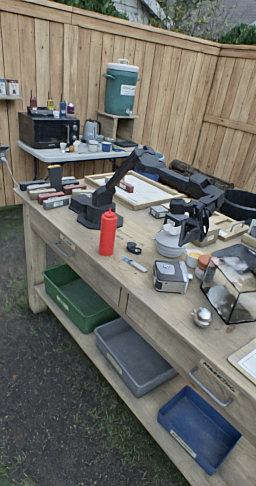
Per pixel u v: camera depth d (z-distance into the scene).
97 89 3.185
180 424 1.222
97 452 1.322
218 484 1.061
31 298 1.941
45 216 1.360
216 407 0.862
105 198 1.327
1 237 2.723
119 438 1.380
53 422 1.407
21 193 1.547
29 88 2.773
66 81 2.930
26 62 2.656
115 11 3.821
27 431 1.361
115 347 1.514
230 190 2.864
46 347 1.761
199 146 4.587
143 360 1.467
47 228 1.460
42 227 1.504
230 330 0.882
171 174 1.012
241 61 3.796
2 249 2.563
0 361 1.648
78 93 3.080
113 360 1.375
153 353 1.511
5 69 2.582
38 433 1.359
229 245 1.333
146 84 3.528
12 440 1.322
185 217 1.390
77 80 3.009
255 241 1.320
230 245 1.334
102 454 1.317
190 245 1.291
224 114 4.148
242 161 4.121
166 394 1.332
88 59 2.976
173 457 1.118
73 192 1.554
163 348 0.985
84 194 1.495
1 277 2.251
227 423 1.196
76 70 2.937
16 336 1.804
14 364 1.642
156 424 1.214
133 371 1.408
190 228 0.884
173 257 1.191
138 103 3.587
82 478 1.233
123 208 1.539
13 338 1.789
